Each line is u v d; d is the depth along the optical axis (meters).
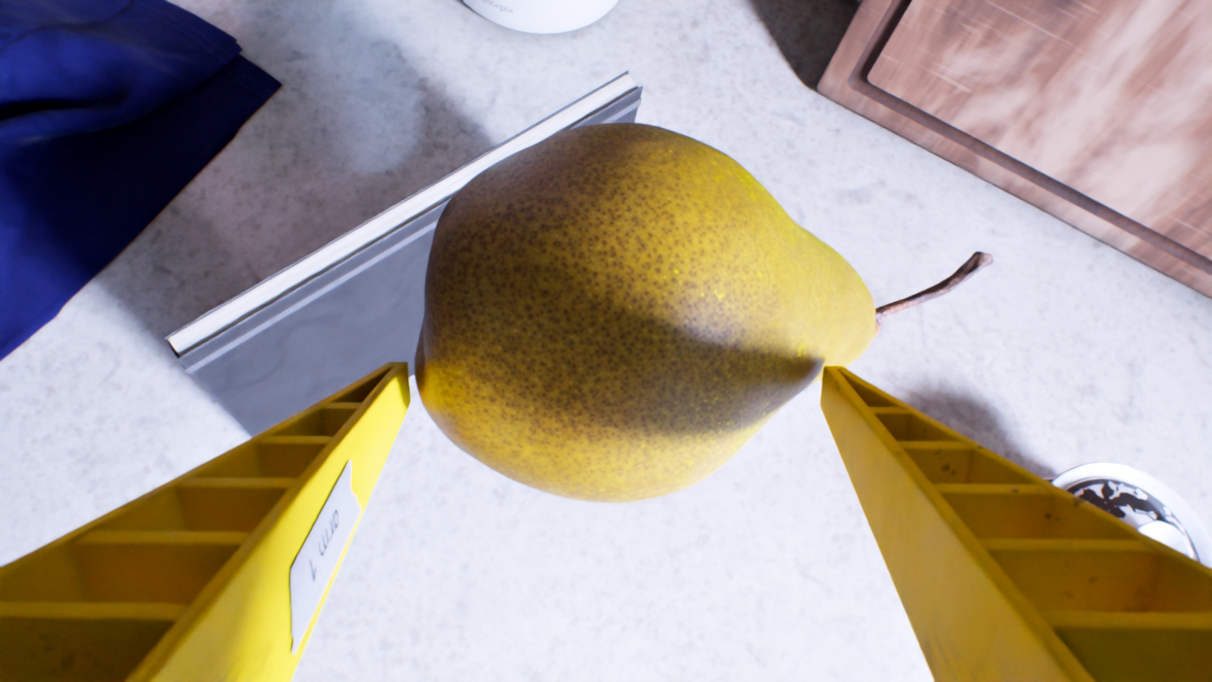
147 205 0.513
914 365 0.539
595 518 0.476
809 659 0.461
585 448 0.150
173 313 0.491
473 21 0.602
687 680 0.449
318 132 0.550
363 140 0.552
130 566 0.105
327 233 0.523
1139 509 0.440
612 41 0.610
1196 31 0.463
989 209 0.594
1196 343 0.572
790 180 0.582
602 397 0.144
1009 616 0.092
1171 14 0.462
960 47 0.532
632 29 0.617
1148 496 0.452
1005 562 0.104
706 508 0.486
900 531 0.127
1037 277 0.577
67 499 0.445
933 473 0.135
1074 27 0.491
